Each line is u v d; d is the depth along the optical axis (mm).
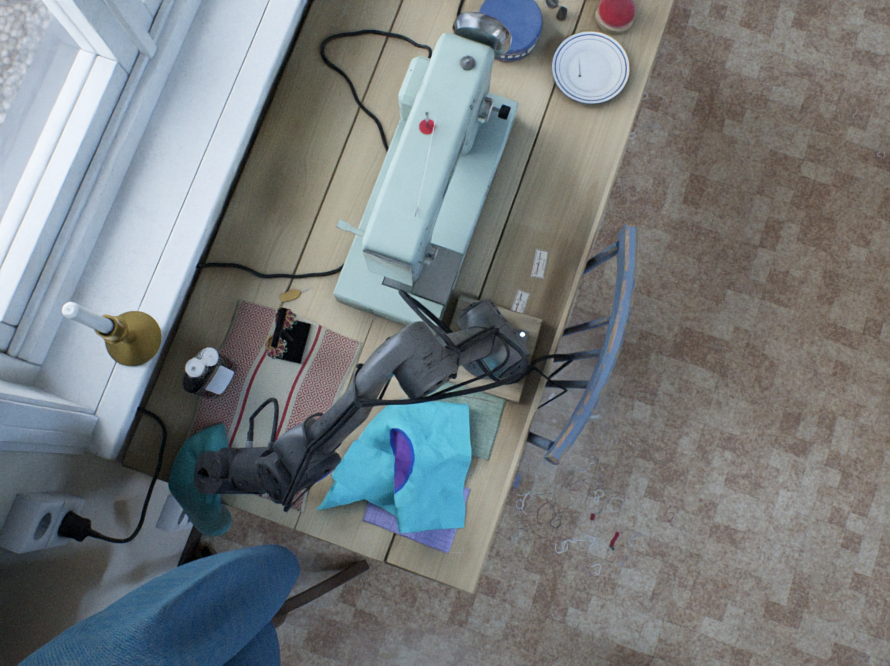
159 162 1308
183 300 1444
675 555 2076
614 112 1487
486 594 2063
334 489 1348
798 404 2137
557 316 1426
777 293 2185
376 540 1366
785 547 2078
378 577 2071
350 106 1492
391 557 1361
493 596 2062
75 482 1266
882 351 2158
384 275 1288
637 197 2231
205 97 1326
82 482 1291
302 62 1506
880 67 2288
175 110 1322
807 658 2034
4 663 1241
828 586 2062
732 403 2138
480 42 1244
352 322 1427
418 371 937
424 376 936
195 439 1362
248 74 1332
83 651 722
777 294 2185
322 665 2037
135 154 1311
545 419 2134
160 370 1416
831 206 2223
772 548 2078
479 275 1439
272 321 1426
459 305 1416
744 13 2317
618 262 1372
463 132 1201
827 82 2282
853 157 2246
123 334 1179
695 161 2247
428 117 1161
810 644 2039
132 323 1250
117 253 1284
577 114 1487
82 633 758
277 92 1497
